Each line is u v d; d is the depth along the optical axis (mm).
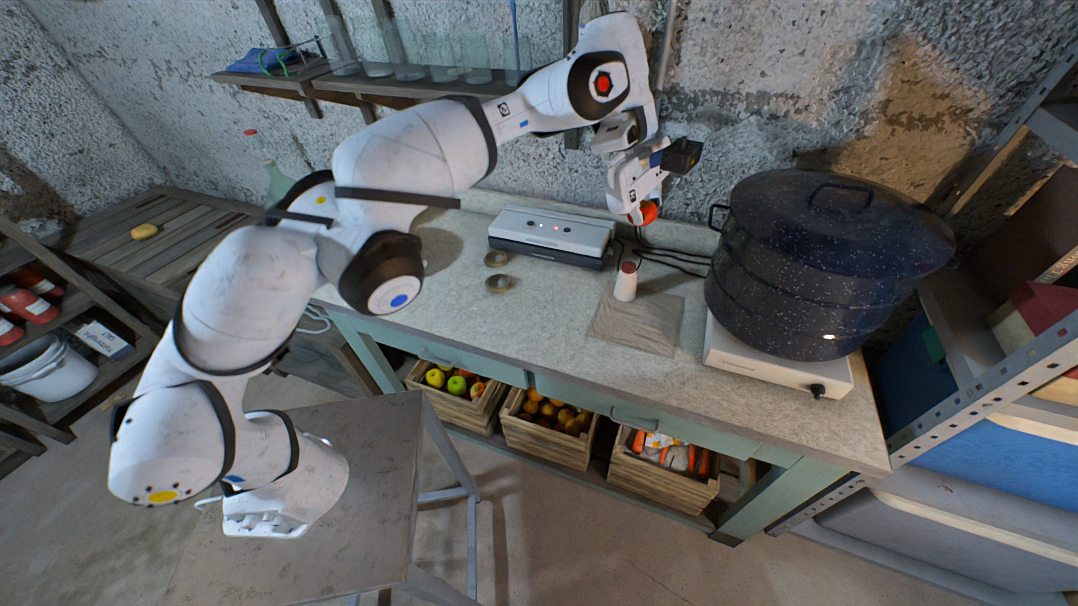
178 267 1500
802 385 773
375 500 715
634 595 1236
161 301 1748
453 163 425
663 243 1170
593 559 1310
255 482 579
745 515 1098
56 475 1600
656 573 1275
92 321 1769
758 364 778
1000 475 840
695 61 855
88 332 1756
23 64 1577
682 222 1112
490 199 1302
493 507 1442
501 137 572
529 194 1280
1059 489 805
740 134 917
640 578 1267
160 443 415
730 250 731
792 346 716
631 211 664
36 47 1597
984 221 862
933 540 1057
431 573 1301
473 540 1251
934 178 839
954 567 1132
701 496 1171
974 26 668
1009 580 1068
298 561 649
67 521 1468
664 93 920
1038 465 775
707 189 1040
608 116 595
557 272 1110
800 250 602
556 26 907
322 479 685
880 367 1094
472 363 1012
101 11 1416
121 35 1463
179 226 1722
